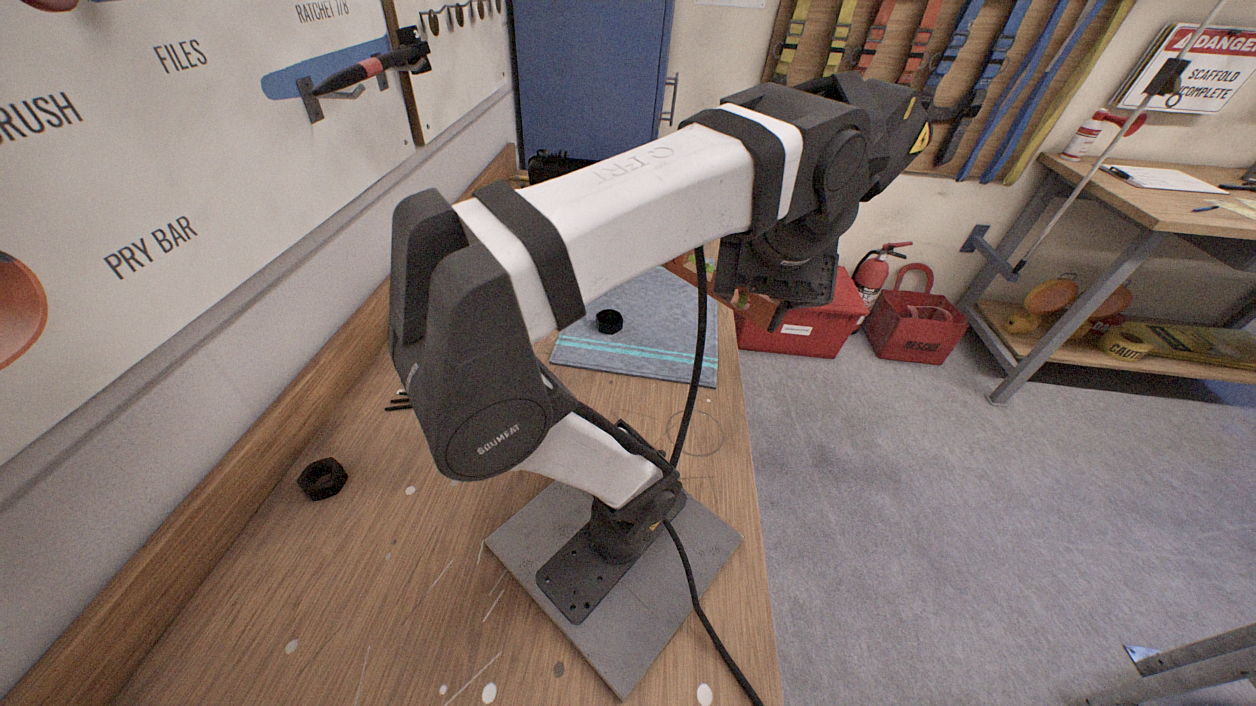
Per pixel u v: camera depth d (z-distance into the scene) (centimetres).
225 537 50.8
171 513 46.4
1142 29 155.3
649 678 44.1
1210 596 142.7
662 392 72.5
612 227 21.4
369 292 75.2
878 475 170.6
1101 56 161.5
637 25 117.6
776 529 152.9
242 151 47.2
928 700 119.4
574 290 21.1
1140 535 157.1
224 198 45.9
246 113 47.1
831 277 43.6
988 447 182.8
